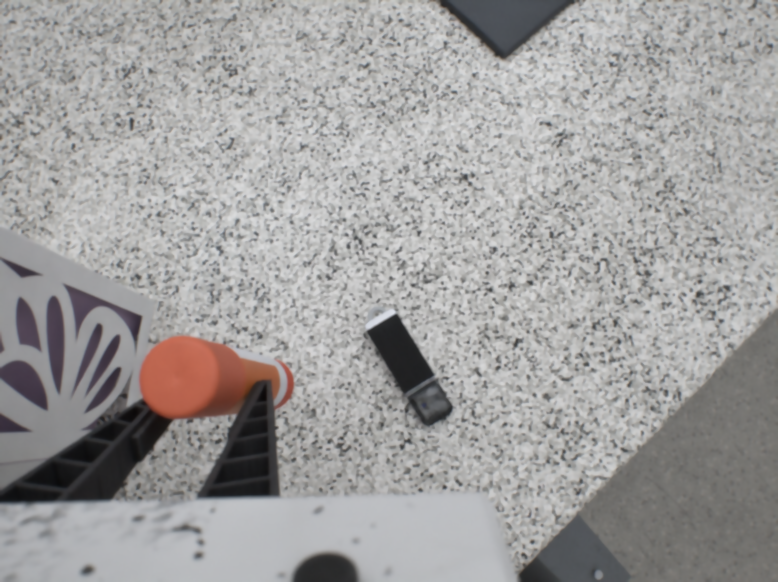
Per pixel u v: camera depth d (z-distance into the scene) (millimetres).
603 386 275
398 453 269
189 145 304
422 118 306
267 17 321
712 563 1108
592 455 268
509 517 262
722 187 296
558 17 319
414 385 268
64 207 297
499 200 296
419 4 322
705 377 276
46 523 60
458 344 280
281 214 295
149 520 60
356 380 277
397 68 313
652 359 277
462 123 306
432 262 289
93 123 308
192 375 131
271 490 106
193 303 286
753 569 1105
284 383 197
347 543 56
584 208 294
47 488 108
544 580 793
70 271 211
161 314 285
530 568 856
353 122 306
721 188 296
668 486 1139
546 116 306
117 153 304
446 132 304
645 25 317
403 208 295
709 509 1129
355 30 318
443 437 270
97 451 127
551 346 279
